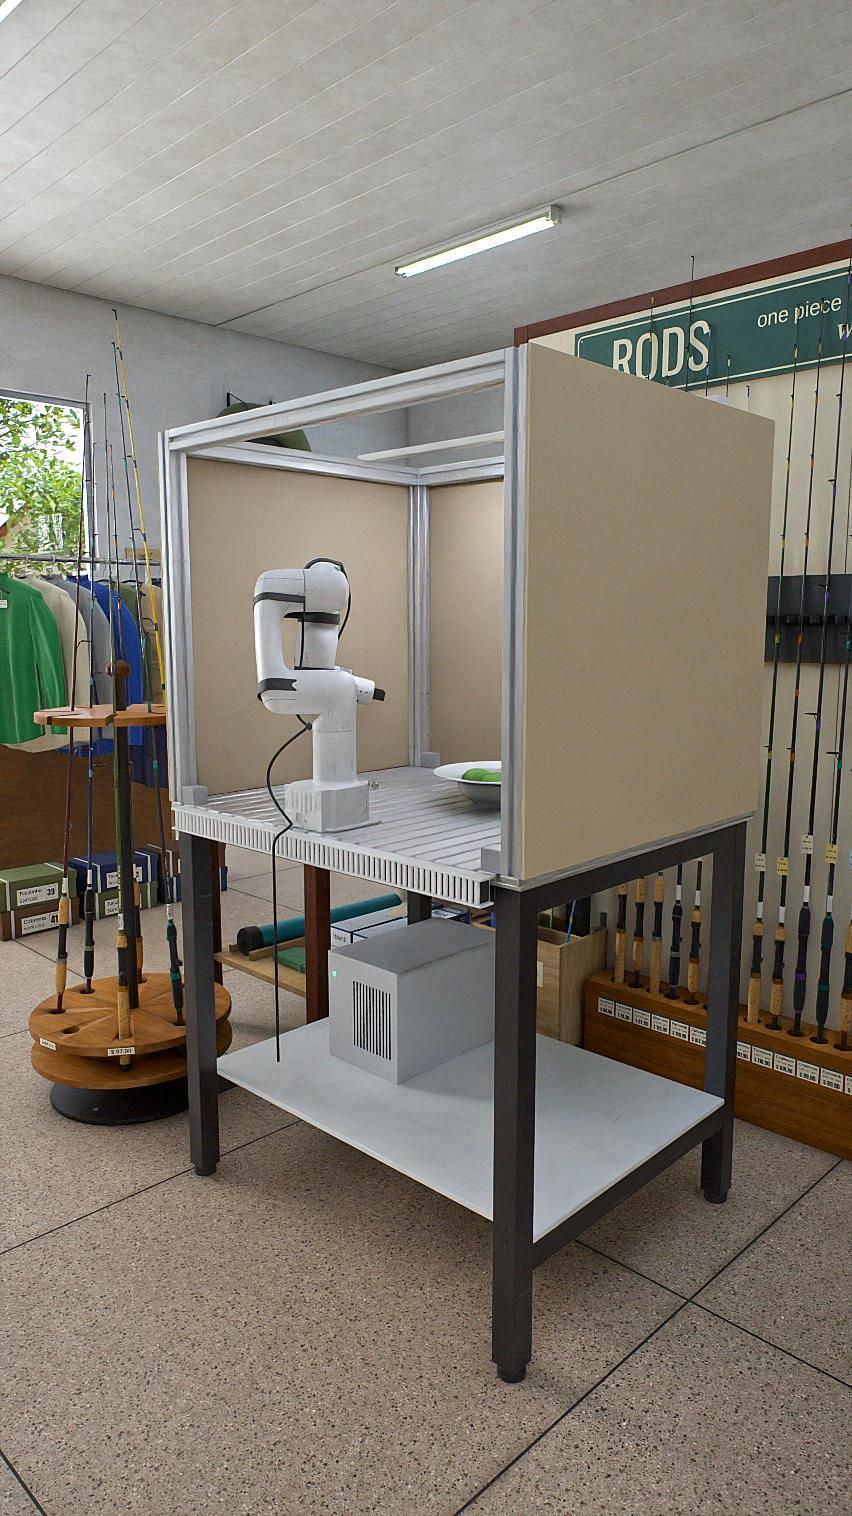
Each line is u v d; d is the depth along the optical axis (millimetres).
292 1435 1481
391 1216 2025
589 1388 1571
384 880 1607
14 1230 1980
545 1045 2281
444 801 2072
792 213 5453
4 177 4994
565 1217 1635
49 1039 2367
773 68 4018
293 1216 2025
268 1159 2240
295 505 2244
